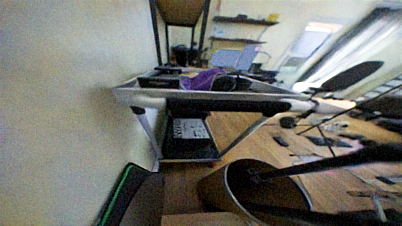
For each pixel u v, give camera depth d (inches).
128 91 8.71
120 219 10.41
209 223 18.88
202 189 23.47
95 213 9.23
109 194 11.09
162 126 46.29
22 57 4.79
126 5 13.86
